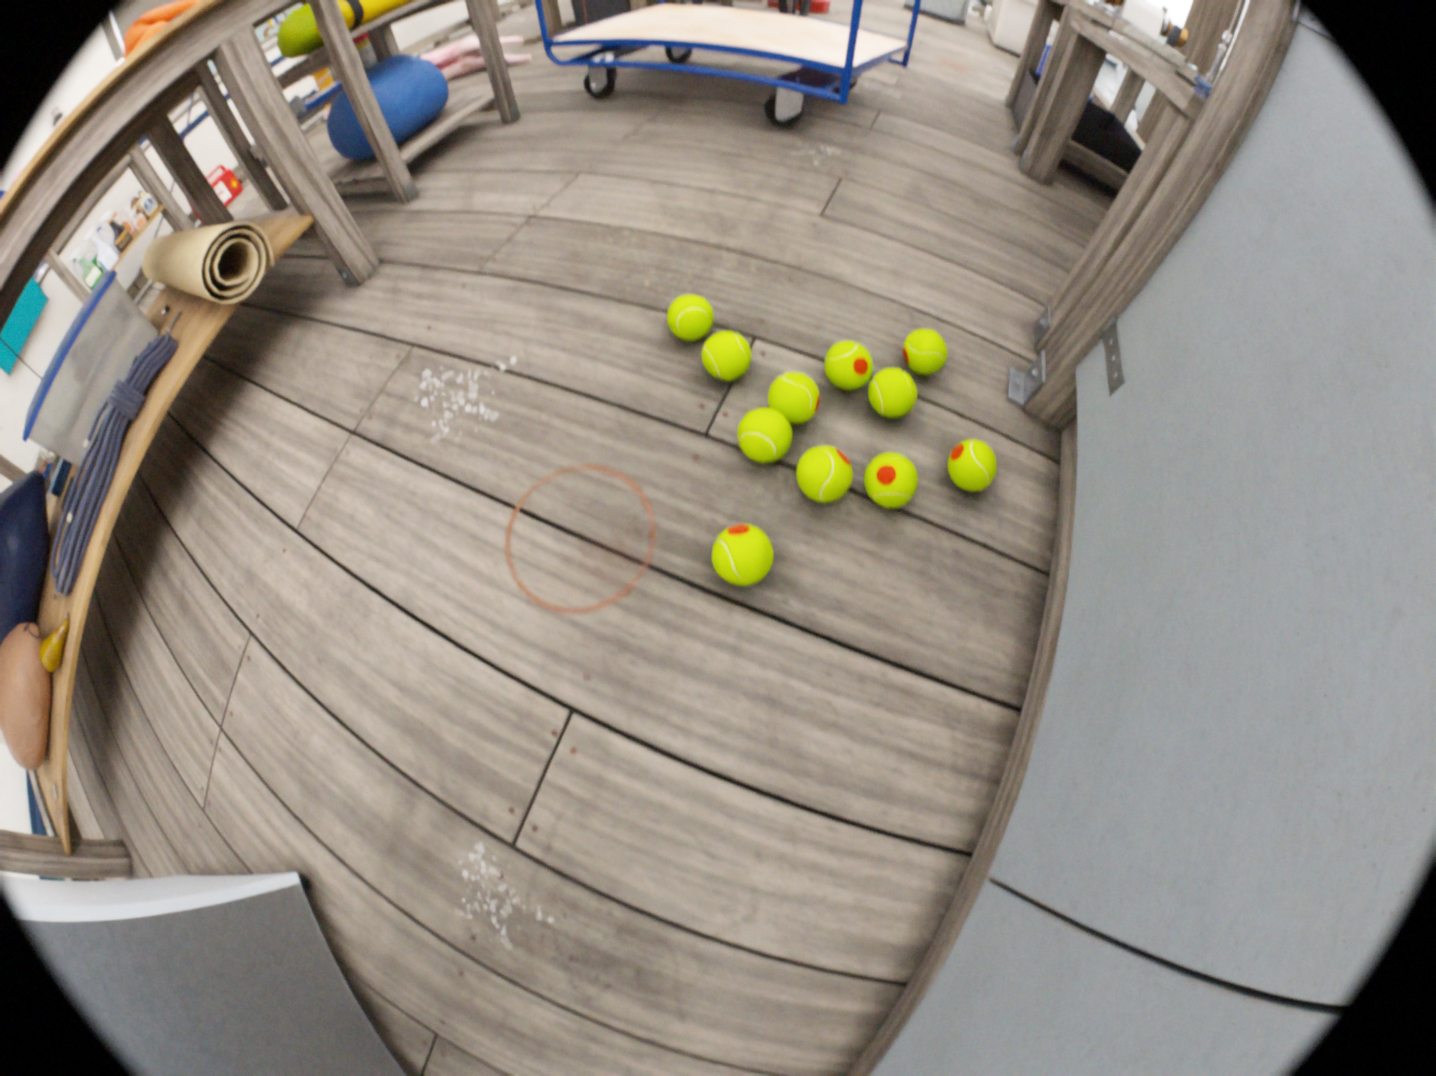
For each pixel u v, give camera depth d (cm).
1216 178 19.4
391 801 46.7
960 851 46.8
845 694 51.6
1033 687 49.4
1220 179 19.0
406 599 55.7
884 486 54.4
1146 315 35.2
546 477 61.4
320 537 58.9
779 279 73.5
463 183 91.2
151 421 43.3
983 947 26.6
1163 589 26.8
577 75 119.9
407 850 44.5
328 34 38.9
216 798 43.3
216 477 63.9
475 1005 36.9
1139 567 30.7
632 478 61.1
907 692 51.4
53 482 37.7
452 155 99.0
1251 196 15.2
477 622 54.8
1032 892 25.8
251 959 21.6
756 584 56.2
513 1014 36.9
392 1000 35.3
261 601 55.4
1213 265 22.9
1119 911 16.6
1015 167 95.7
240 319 81.4
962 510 59.1
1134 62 27.9
